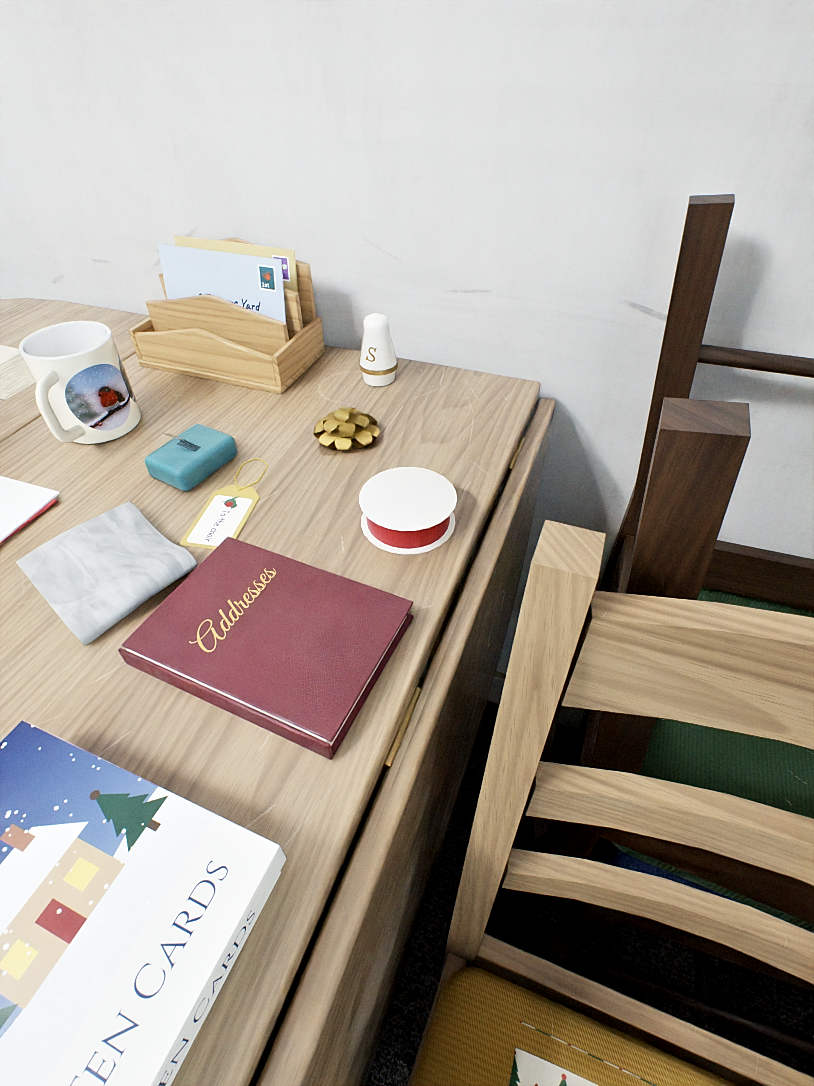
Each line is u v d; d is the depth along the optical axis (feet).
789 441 2.100
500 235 1.990
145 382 2.218
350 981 1.052
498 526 1.716
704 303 1.691
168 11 1.902
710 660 0.847
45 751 1.038
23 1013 0.775
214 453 1.757
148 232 2.495
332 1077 1.136
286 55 1.863
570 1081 1.460
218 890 0.877
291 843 1.033
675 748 2.076
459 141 1.848
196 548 1.570
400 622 1.306
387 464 1.827
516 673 0.919
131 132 2.223
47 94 2.244
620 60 1.582
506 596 2.295
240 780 1.115
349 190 2.073
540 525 2.794
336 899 1.032
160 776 1.123
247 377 2.152
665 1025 1.642
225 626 1.304
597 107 1.667
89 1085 0.724
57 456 1.882
